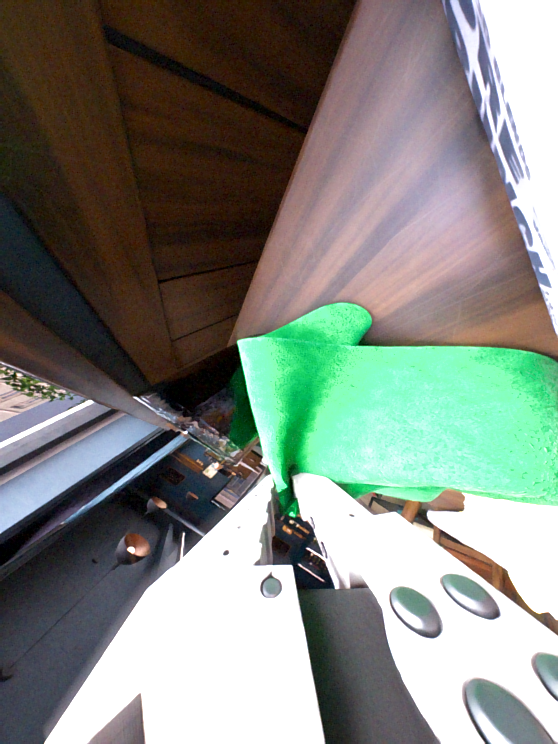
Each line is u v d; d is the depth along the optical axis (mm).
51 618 1714
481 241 56
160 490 5886
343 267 80
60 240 79
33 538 1087
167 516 4498
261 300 118
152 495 5714
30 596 1764
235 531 56
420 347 82
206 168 96
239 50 71
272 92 88
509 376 63
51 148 60
